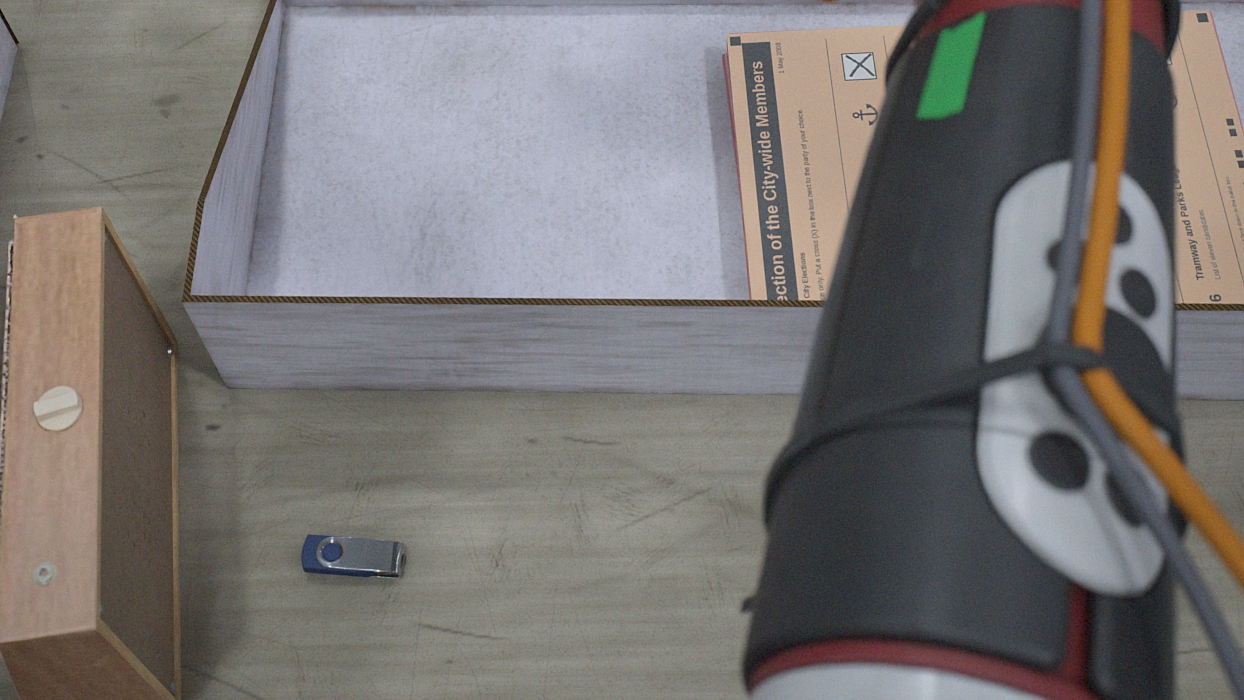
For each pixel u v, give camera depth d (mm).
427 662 959
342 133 1141
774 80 1107
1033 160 442
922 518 383
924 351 412
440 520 1002
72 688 882
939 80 475
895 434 400
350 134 1141
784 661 386
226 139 1039
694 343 974
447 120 1142
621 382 1023
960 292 420
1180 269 1020
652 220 1093
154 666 917
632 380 1020
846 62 1111
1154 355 408
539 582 979
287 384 1045
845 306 441
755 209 1059
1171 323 438
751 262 1040
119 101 1171
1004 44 472
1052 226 428
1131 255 430
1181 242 1029
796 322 946
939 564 375
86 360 883
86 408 869
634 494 1003
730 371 1004
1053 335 390
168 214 1122
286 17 1194
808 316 939
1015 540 377
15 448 860
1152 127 461
